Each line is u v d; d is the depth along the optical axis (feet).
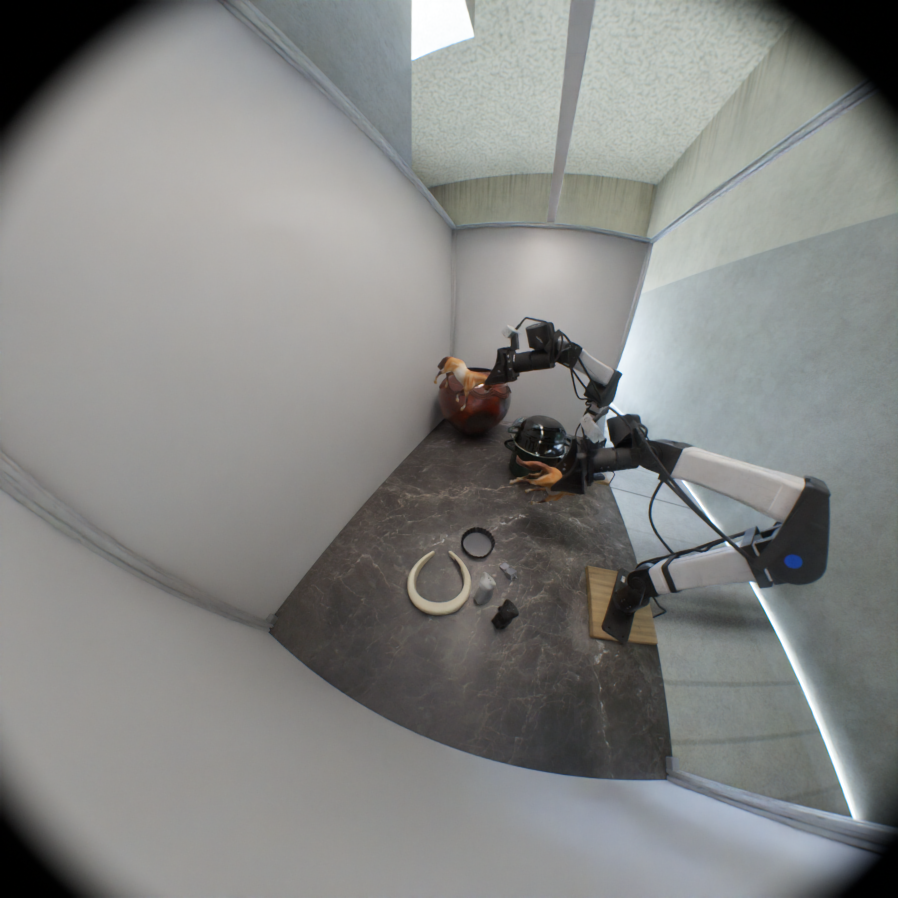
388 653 1.064
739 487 0.510
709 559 0.634
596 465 1.235
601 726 0.668
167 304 0.333
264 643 0.815
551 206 1.378
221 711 0.237
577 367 1.556
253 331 0.713
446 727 0.746
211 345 0.554
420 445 3.164
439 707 0.832
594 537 1.832
